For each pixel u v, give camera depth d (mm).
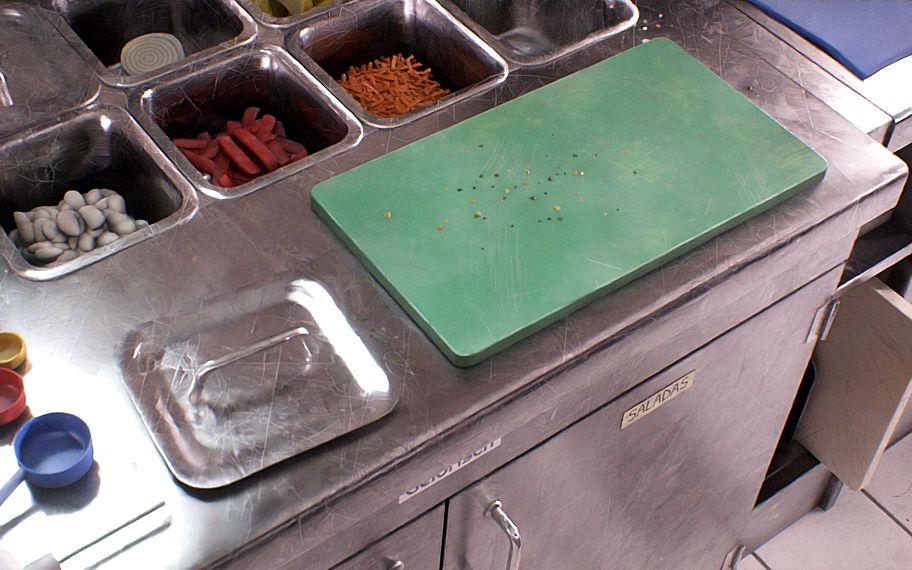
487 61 1268
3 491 892
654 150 1168
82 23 1338
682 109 1208
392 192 1116
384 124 1193
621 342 1052
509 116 1190
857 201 1167
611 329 1044
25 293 1041
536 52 1439
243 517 912
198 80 1238
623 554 1432
